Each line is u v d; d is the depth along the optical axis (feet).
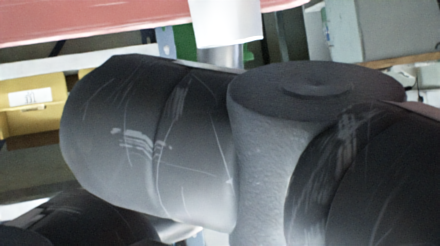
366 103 0.304
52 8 1.209
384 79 0.335
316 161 0.290
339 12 14.920
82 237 0.416
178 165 0.331
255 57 19.450
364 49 14.156
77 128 0.354
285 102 0.313
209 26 0.969
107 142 0.345
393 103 0.305
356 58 14.402
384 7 14.181
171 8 1.237
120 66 0.361
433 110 0.306
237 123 0.317
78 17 1.215
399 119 0.293
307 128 0.298
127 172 0.344
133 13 1.228
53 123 6.569
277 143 0.304
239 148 0.319
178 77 0.349
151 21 1.231
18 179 6.984
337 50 15.354
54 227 0.417
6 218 5.705
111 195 0.359
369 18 14.140
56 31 1.210
